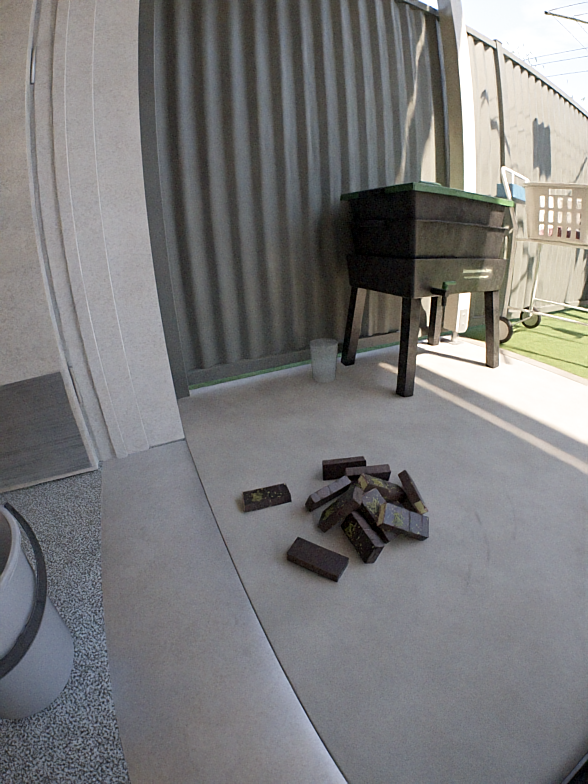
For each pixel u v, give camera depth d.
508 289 1.591
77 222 0.673
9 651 0.261
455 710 0.320
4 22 0.359
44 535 0.629
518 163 1.668
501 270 1.218
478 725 0.292
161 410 0.948
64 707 0.313
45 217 0.634
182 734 0.308
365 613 0.486
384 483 0.715
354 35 1.032
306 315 1.419
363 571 0.563
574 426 0.917
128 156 0.682
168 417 0.964
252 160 1.100
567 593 0.443
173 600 0.511
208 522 0.688
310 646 0.440
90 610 0.479
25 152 0.527
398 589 0.521
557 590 0.454
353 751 0.290
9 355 0.659
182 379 1.240
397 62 1.133
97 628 0.449
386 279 1.145
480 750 0.259
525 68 1.408
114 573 0.555
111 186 0.692
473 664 0.377
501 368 1.383
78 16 0.460
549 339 1.756
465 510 0.673
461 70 1.137
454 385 1.250
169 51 0.822
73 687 0.346
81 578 0.539
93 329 0.775
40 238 0.650
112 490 0.778
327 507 0.683
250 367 1.352
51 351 0.705
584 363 1.395
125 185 0.706
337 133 1.186
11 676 0.257
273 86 1.016
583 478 0.700
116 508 0.720
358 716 0.335
